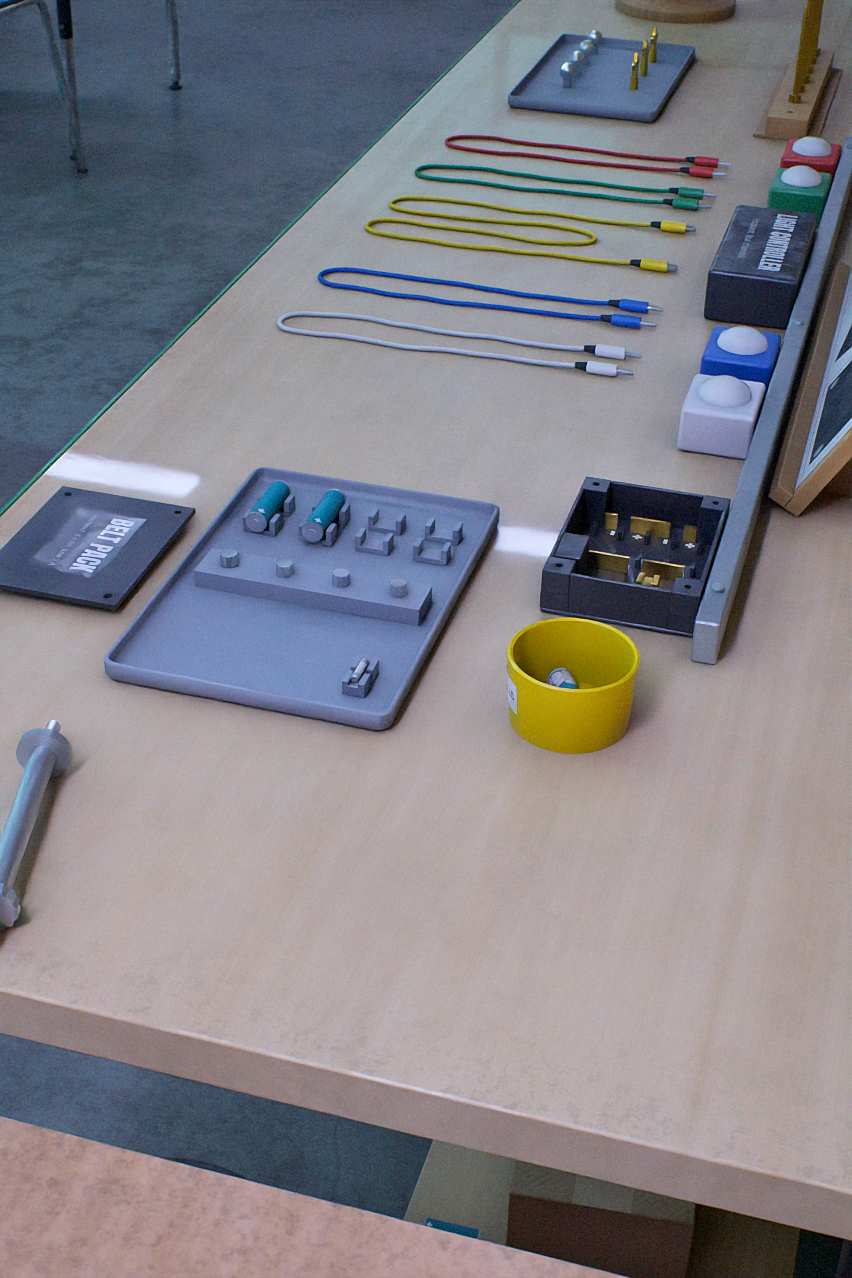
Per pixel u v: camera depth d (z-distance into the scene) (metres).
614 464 1.310
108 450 1.314
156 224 4.058
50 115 4.705
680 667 1.093
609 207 1.757
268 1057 0.825
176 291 3.738
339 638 1.105
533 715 1.012
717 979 0.870
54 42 4.128
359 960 0.876
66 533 1.192
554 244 1.670
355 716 1.028
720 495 1.275
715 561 1.141
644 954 0.884
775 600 1.159
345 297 1.558
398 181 1.808
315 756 1.012
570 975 0.870
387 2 5.734
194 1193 0.708
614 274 1.614
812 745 1.030
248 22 5.503
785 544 1.219
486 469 1.300
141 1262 0.680
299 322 1.512
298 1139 1.873
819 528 1.238
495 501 1.261
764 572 1.188
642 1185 0.799
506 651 1.104
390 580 1.140
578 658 1.064
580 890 0.922
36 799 0.945
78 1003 0.848
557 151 1.895
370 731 1.033
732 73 2.151
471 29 5.483
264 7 5.655
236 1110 1.904
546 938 0.892
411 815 0.970
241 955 0.878
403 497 1.246
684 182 1.823
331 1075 0.820
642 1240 1.441
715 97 2.068
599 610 1.128
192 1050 0.838
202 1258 0.683
